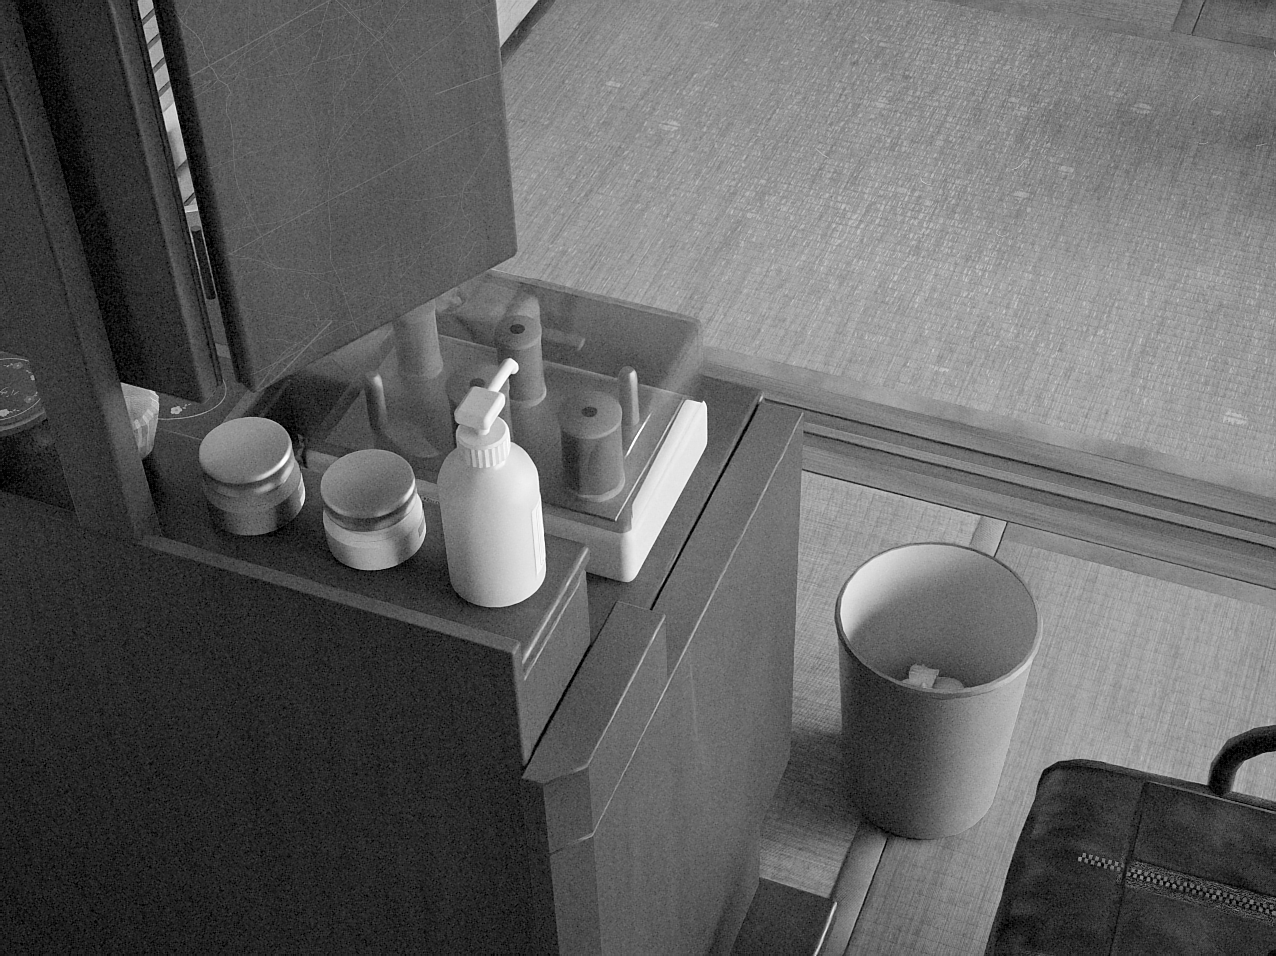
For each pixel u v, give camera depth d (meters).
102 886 1.458
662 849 1.366
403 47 1.020
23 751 1.366
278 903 1.373
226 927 1.427
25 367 1.224
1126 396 2.330
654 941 1.411
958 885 1.869
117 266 1.027
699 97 2.779
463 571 1.114
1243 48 2.822
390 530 1.138
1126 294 2.458
